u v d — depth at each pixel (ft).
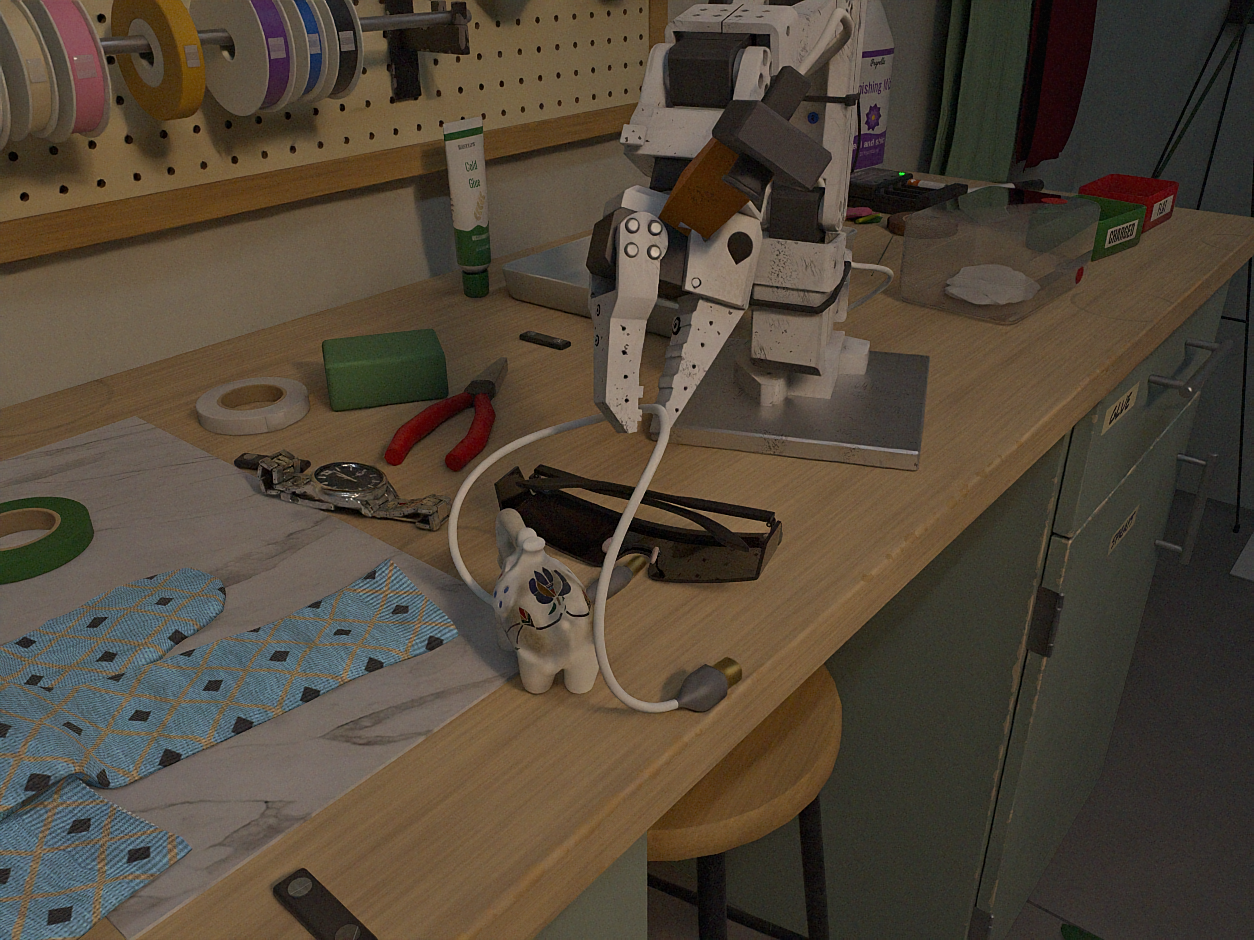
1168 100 7.241
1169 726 5.753
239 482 2.029
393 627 1.561
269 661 1.483
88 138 2.296
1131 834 5.073
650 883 3.917
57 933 1.085
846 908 4.249
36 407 2.375
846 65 1.886
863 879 4.123
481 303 3.010
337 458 2.132
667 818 2.484
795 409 2.220
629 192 1.434
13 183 2.207
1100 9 7.205
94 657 1.504
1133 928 4.598
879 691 3.717
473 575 1.742
